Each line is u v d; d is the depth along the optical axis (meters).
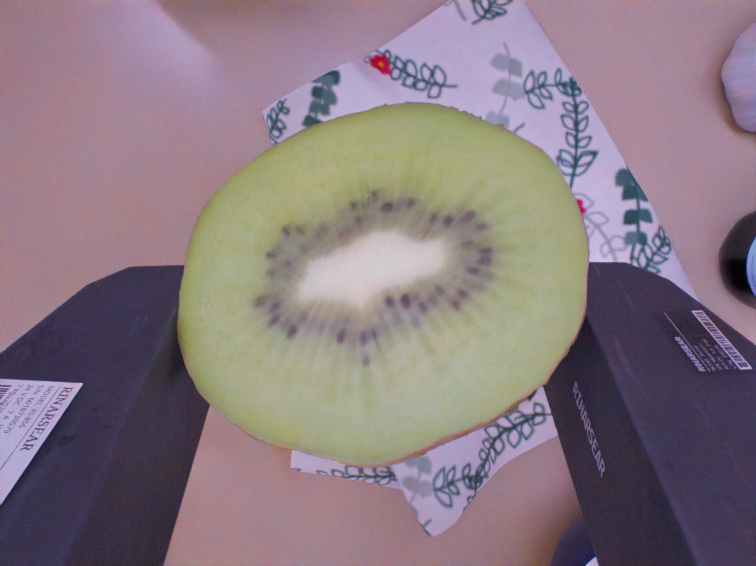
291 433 0.085
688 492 0.066
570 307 0.083
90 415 0.075
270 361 0.088
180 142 0.351
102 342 0.086
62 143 0.350
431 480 0.334
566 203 0.087
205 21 0.342
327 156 0.098
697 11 0.345
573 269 0.084
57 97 0.347
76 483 0.067
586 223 0.356
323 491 0.382
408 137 0.096
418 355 0.084
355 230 0.092
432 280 0.087
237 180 0.099
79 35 0.342
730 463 0.069
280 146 0.100
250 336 0.090
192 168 0.353
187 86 0.347
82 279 0.361
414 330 0.086
